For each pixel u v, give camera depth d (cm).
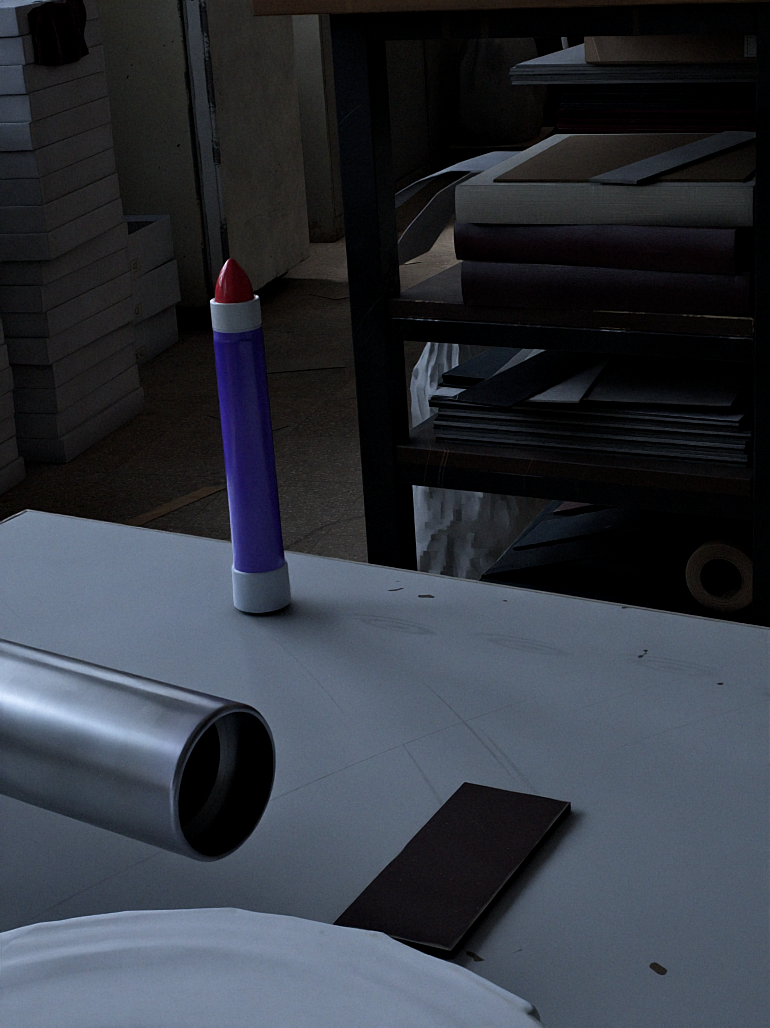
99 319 338.4
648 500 173.9
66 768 40.3
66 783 40.4
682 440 174.2
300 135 455.6
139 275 388.0
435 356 256.5
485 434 182.9
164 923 32.1
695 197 162.2
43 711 41.0
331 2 163.4
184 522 295.1
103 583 62.8
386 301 180.1
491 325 175.5
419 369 257.7
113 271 342.9
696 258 162.7
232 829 41.2
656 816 45.2
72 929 32.2
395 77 558.8
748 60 208.2
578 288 169.3
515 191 168.6
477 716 51.2
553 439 179.9
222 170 408.6
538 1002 38.1
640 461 175.1
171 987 30.3
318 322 421.6
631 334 169.0
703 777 46.9
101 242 337.2
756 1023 37.0
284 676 54.6
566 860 43.5
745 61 208.5
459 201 170.8
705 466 172.4
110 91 409.0
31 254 314.8
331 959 30.7
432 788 47.3
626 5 151.1
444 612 58.5
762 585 170.9
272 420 346.6
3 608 61.2
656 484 172.7
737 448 171.6
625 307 168.2
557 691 52.4
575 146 187.5
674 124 217.2
